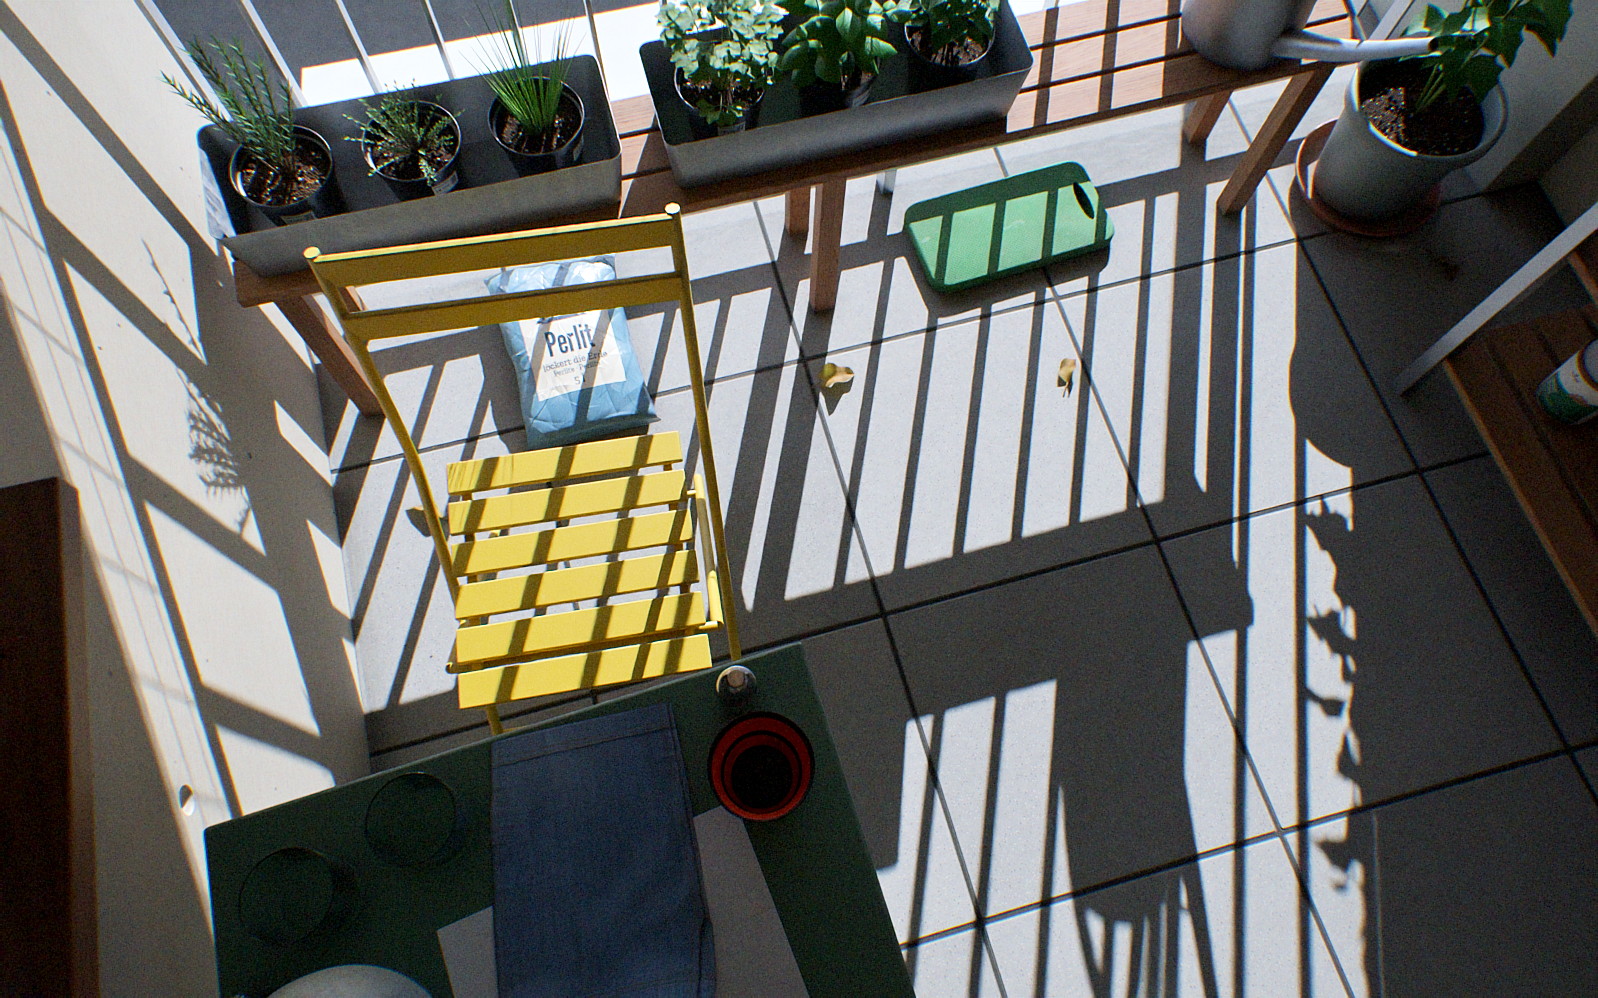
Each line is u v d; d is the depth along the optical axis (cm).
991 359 209.8
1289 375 209.9
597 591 144.6
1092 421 205.6
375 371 134.2
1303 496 201.0
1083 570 195.0
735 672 105.2
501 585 144.7
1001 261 214.4
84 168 132.9
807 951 105.9
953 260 214.3
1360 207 217.6
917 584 193.4
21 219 115.6
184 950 111.0
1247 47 178.4
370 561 192.8
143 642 117.5
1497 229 222.5
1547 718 187.6
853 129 168.5
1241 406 207.3
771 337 210.5
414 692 184.8
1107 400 207.2
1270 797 181.8
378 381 135.3
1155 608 192.8
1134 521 198.6
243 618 144.4
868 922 106.9
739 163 168.7
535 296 127.8
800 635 189.7
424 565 192.7
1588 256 165.8
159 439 133.3
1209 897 176.0
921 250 215.0
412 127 156.1
